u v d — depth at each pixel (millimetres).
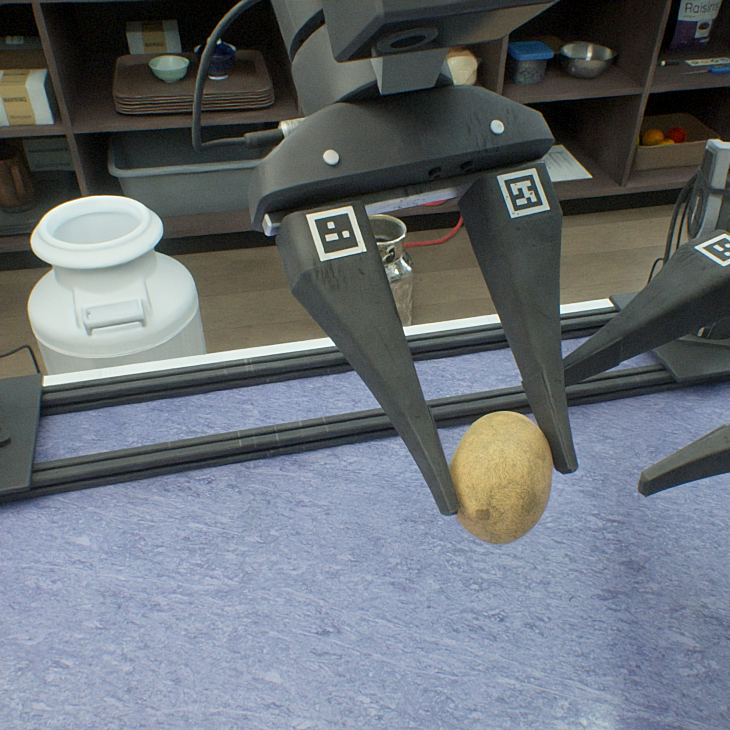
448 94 305
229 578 572
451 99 305
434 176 302
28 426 653
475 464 282
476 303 2408
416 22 234
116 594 561
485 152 305
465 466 285
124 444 675
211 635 537
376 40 244
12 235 2417
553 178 2789
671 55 2778
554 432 303
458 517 294
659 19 2413
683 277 354
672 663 529
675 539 608
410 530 609
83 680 512
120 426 692
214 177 2468
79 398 696
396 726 492
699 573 585
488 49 2441
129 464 631
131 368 758
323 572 578
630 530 614
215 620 546
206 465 652
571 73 2575
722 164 667
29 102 2173
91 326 1447
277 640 535
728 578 582
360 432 679
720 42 2891
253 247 2633
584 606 561
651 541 606
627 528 616
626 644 539
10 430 649
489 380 750
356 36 241
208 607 554
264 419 702
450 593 566
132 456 641
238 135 2752
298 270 283
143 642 533
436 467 283
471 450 286
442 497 284
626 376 733
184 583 569
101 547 592
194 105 286
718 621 554
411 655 528
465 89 308
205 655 526
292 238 282
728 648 539
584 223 2806
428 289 2463
